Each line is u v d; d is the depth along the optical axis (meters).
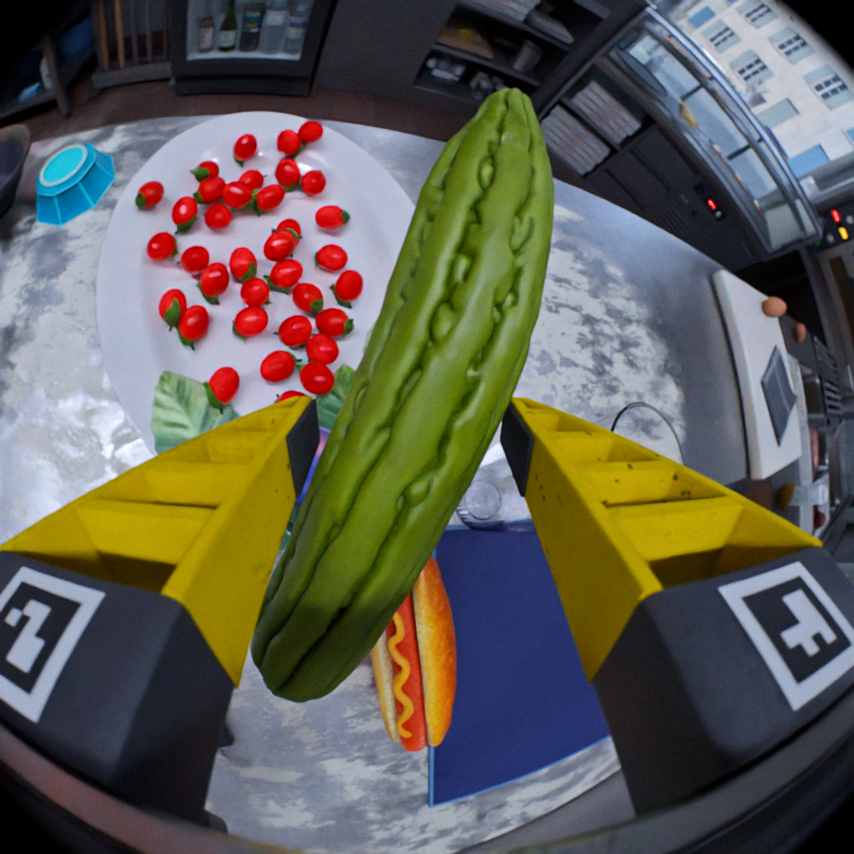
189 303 0.227
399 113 1.411
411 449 0.073
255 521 0.056
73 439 0.192
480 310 0.070
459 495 0.087
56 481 0.183
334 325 0.246
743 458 0.505
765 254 1.286
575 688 0.318
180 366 0.220
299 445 0.080
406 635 0.220
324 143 0.263
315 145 0.261
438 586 0.235
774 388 0.536
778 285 2.034
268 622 0.086
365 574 0.079
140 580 0.051
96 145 0.200
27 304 0.178
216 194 0.222
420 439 0.072
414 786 0.249
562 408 0.349
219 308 0.235
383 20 0.903
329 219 0.253
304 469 0.083
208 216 0.219
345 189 0.273
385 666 0.223
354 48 1.033
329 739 0.232
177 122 0.234
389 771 0.244
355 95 1.336
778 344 0.602
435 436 0.073
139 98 0.933
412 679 0.217
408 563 0.081
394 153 0.316
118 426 0.207
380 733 0.248
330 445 0.086
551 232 0.080
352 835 0.218
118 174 0.212
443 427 0.073
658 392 0.416
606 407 0.374
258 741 0.212
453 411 0.076
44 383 0.184
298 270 0.241
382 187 0.277
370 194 0.275
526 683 0.297
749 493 0.608
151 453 0.216
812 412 0.893
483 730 0.276
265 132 0.245
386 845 0.226
